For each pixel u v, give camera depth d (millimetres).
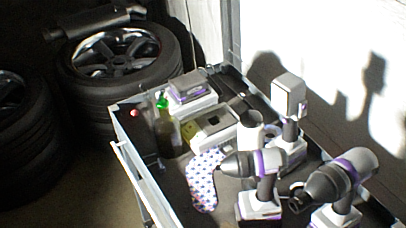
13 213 2270
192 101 1449
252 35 1803
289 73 1113
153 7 2924
